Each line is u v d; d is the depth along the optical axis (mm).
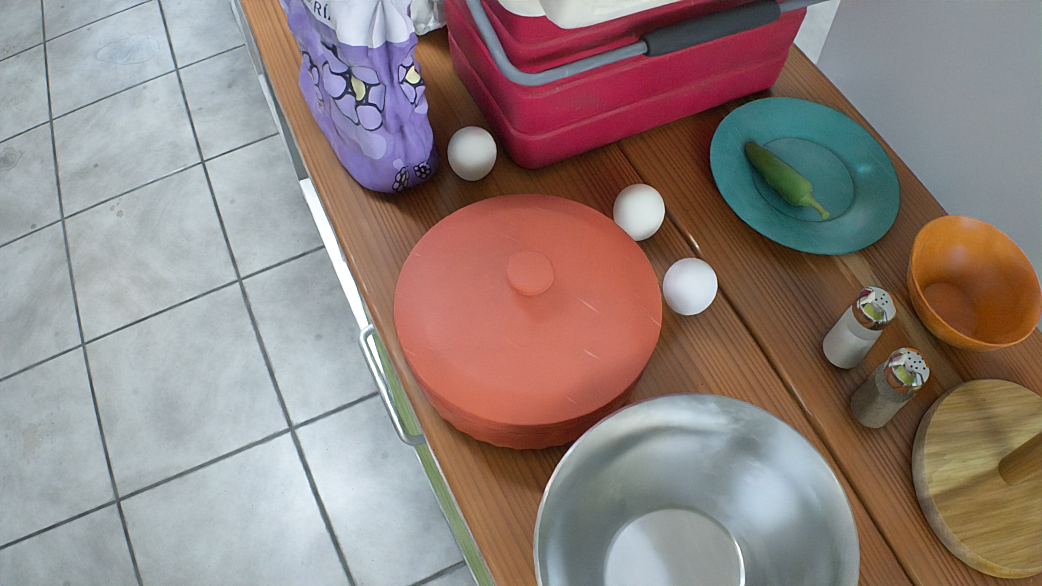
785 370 623
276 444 1564
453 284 560
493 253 572
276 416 1596
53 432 1555
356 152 680
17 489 1484
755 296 658
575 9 461
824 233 680
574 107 658
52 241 1814
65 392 1605
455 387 526
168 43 2189
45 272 1766
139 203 1876
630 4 488
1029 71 632
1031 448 514
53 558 1414
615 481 538
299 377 1643
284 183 1910
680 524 555
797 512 511
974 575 533
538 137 674
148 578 1408
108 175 1923
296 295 1746
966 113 729
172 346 1672
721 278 667
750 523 538
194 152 1963
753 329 643
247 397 1616
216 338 1686
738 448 531
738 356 629
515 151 697
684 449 542
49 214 1857
